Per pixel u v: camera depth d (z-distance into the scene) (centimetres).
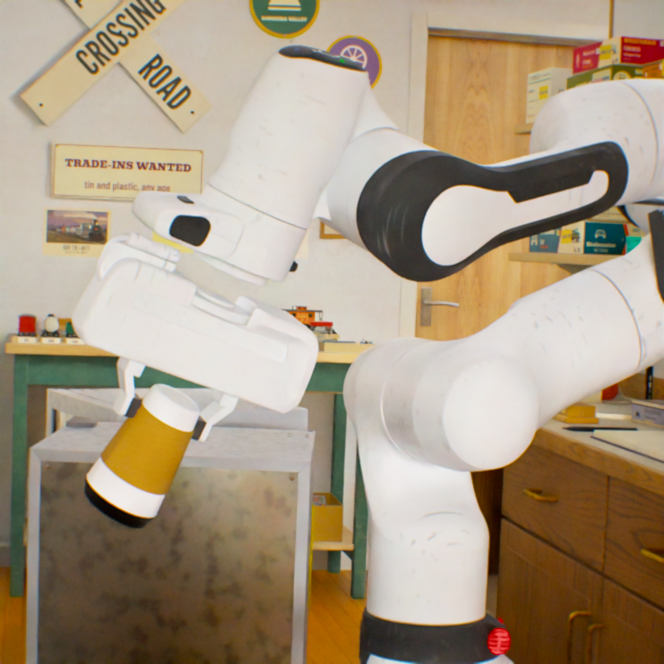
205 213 121.1
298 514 270.3
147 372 543.8
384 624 143.2
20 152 580.6
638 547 251.5
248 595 271.2
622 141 134.3
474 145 624.1
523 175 124.6
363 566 561.6
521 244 630.3
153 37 587.1
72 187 583.8
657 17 363.1
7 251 582.0
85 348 534.7
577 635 276.8
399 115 606.7
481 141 624.5
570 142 130.5
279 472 269.9
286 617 271.3
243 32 593.3
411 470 147.1
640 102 138.1
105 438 288.2
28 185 581.9
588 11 618.3
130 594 271.3
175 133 591.0
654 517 245.5
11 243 582.1
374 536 145.2
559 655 285.7
